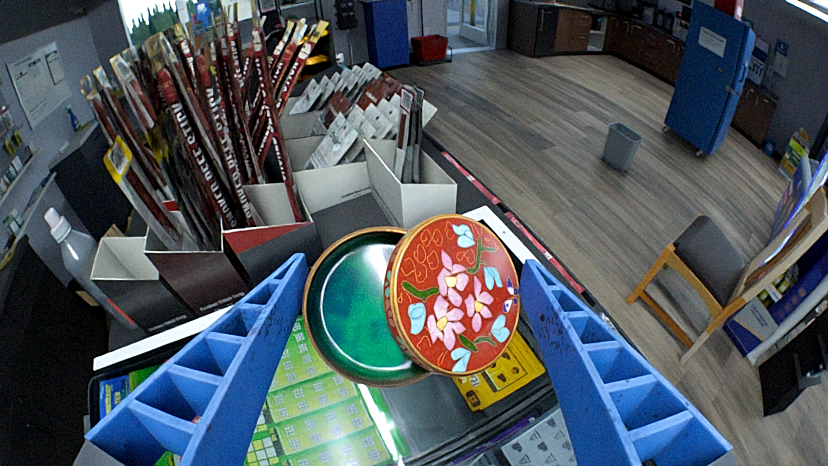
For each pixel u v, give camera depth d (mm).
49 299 848
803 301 625
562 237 1744
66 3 1138
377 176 520
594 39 4670
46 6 851
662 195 1965
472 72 3659
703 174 2160
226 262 380
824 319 461
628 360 68
